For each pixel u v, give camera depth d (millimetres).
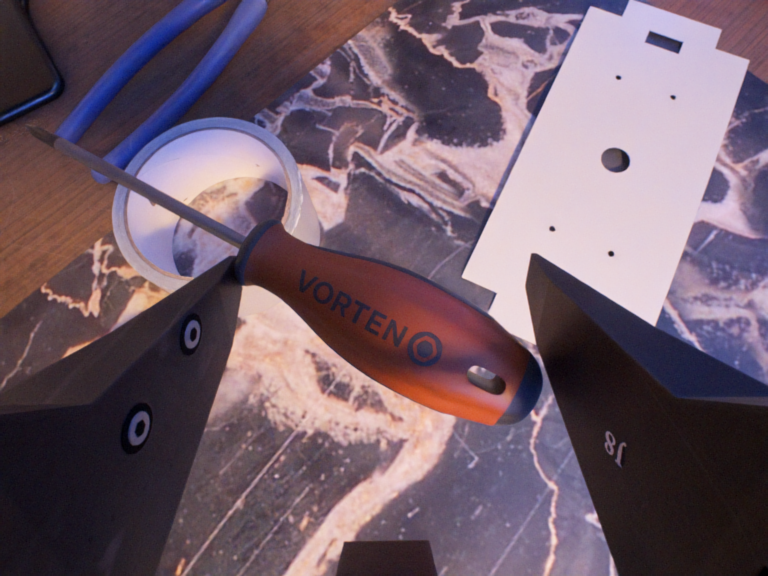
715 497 68
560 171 348
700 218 341
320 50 394
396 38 393
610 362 90
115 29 408
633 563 89
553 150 353
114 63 373
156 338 89
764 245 334
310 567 289
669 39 383
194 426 105
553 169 349
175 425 97
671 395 75
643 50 377
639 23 385
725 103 360
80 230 357
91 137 379
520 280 330
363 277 114
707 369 80
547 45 386
